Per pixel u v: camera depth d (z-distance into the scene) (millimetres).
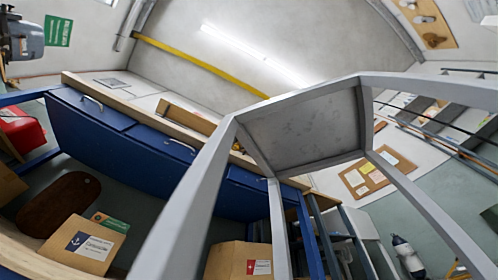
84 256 197
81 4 630
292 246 768
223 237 813
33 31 329
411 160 1189
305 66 1961
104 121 425
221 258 457
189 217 120
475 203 489
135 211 658
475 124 689
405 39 1274
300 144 519
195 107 2299
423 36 1020
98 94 461
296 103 382
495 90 56
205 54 1915
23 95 248
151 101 1702
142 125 534
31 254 110
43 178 440
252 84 2221
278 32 1650
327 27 1516
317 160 569
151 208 731
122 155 512
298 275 716
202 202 147
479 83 73
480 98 76
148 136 508
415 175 1071
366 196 1432
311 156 556
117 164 558
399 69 1735
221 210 771
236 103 2459
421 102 1201
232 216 827
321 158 561
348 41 1607
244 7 1421
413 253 578
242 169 675
